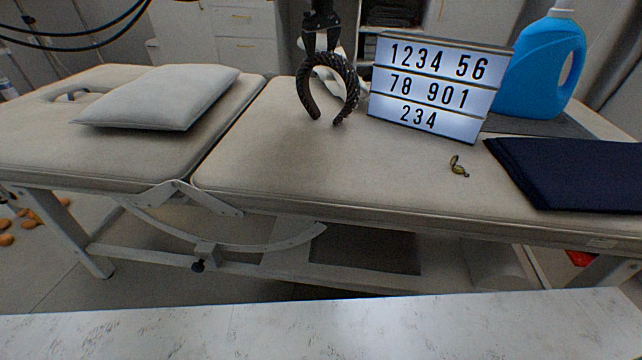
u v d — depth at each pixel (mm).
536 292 476
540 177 554
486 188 560
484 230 538
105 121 661
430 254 923
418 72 658
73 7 2507
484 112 629
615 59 1248
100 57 2532
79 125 718
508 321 436
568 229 510
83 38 2625
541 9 1898
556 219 510
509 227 524
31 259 1111
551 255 1184
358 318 434
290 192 556
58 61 2414
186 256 914
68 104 815
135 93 706
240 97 909
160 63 2487
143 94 703
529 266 895
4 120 730
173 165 607
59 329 412
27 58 2201
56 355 385
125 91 711
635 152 637
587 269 700
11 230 1224
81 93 897
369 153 646
